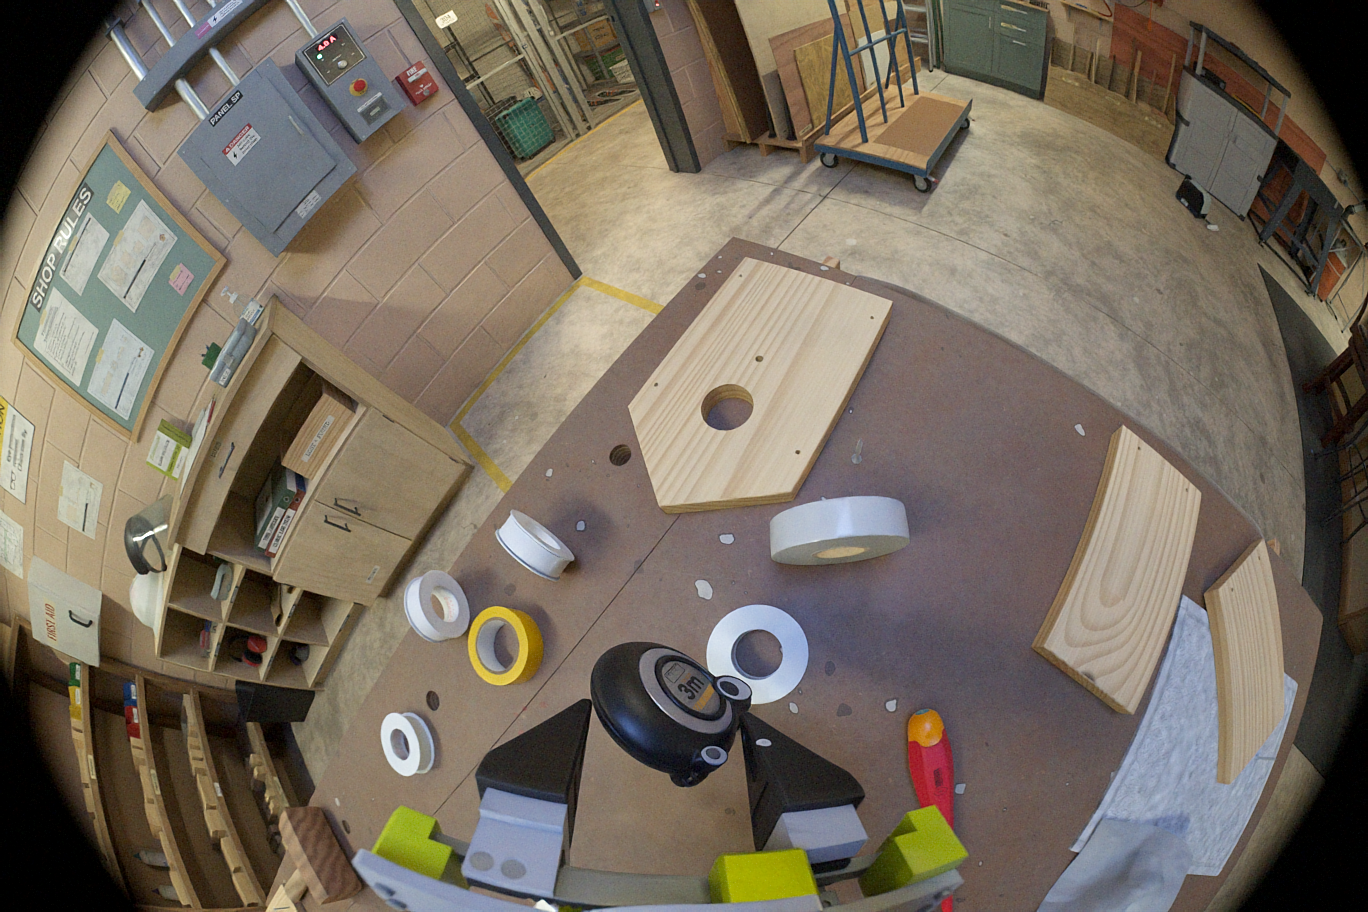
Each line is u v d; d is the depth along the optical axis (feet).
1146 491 0.554
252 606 3.195
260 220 2.094
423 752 0.779
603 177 7.708
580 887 0.192
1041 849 0.351
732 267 1.245
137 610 1.451
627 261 5.954
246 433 2.267
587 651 0.851
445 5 6.237
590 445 1.091
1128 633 0.461
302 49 1.385
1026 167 4.858
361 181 2.989
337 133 2.444
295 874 0.496
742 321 1.053
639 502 0.979
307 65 1.548
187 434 2.325
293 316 3.006
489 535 1.059
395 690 0.918
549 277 5.737
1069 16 3.426
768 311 1.045
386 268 3.790
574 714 0.411
